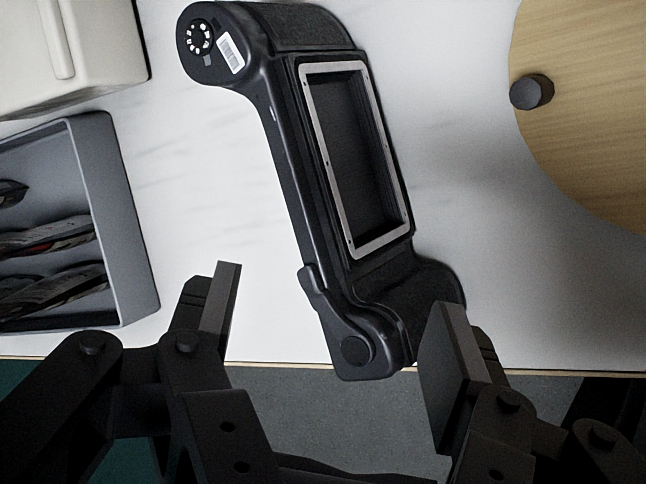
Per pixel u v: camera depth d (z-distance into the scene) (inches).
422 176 14.35
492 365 6.49
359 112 14.22
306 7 14.00
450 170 13.98
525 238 13.43
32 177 21.66
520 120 12.14
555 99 11.73
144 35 17.86
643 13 10.72
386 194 14.32
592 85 11.36
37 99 17.20
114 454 59.98
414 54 13.86
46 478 4.51
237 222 17.50
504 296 13.93
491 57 13.02
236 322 18.30
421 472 58.36
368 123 14.19
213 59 12.02
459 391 5.98
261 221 17.05
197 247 18.50
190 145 17.81
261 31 11.98
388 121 14.51
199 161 17.76
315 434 64.12
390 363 11.68
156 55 17.78
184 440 4.63
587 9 11.15
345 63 13.44
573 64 11.45
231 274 6.84
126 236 19.06
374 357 11.76
